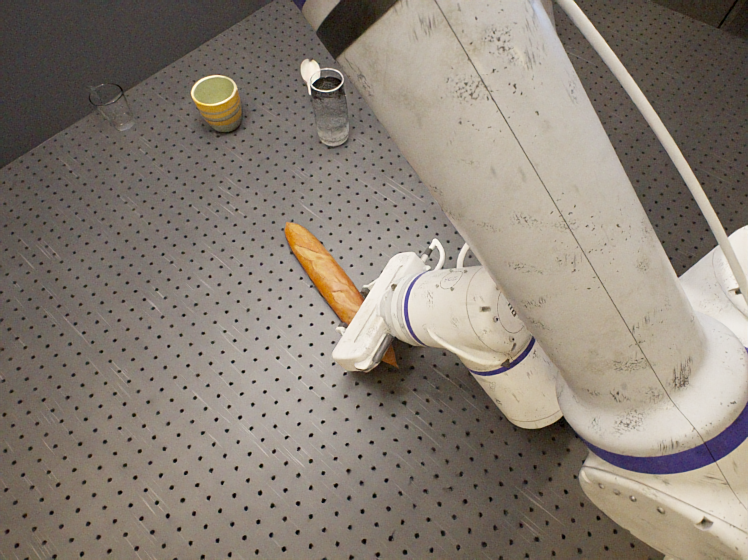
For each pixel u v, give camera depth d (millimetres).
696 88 1009
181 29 1025
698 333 345
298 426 673
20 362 721
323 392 697
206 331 744
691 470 355
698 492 366
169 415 681
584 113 267
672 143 334
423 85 245
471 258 807
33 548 602
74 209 860
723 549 368
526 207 274
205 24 1062
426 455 654
